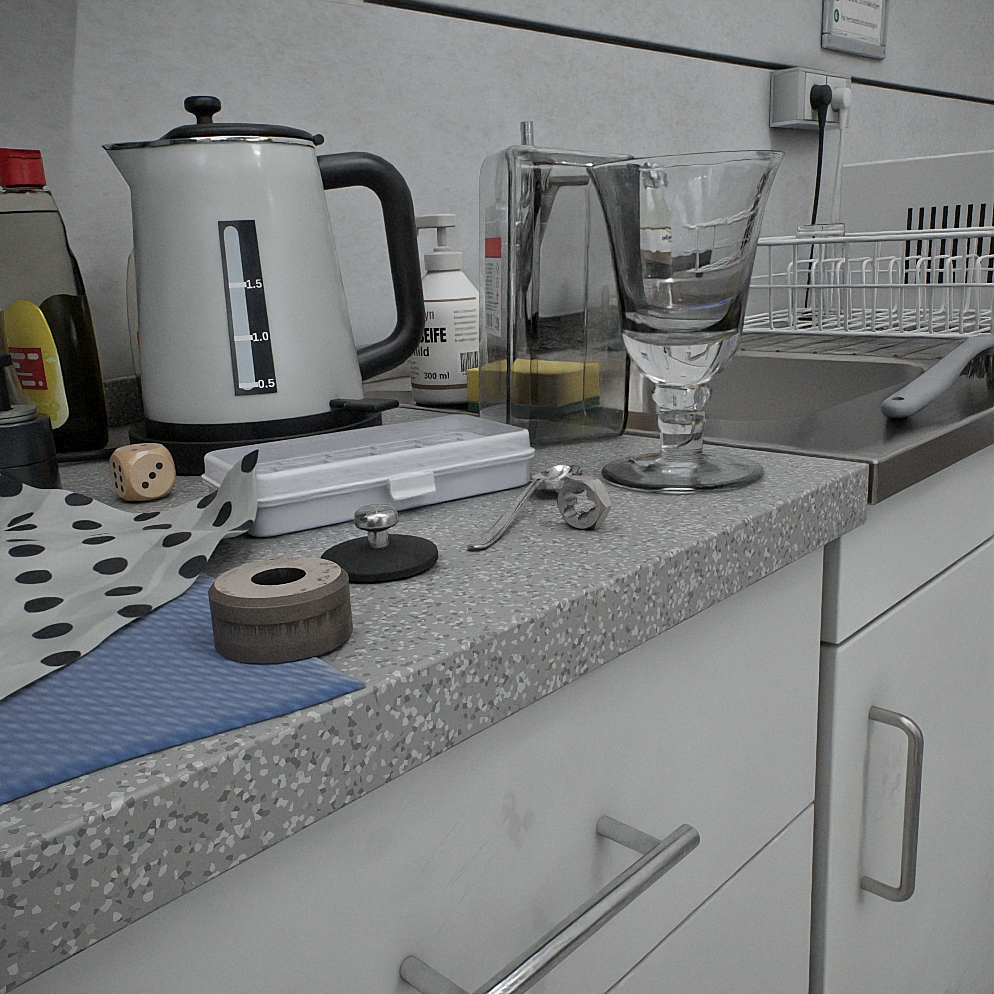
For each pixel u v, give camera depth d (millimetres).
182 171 629
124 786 276
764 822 624
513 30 1196
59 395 721
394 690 337
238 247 635
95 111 853
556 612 396
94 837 264
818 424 722
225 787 292
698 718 545
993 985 1079
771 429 713
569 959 485
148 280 657
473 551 467
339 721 321
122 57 864
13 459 558
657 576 446
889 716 700
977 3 2200
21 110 811
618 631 430
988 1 2243
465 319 864
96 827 264
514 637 379
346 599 363
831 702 668
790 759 639
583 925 413
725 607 549
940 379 769
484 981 439
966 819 922
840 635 654
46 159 830
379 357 751
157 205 641
